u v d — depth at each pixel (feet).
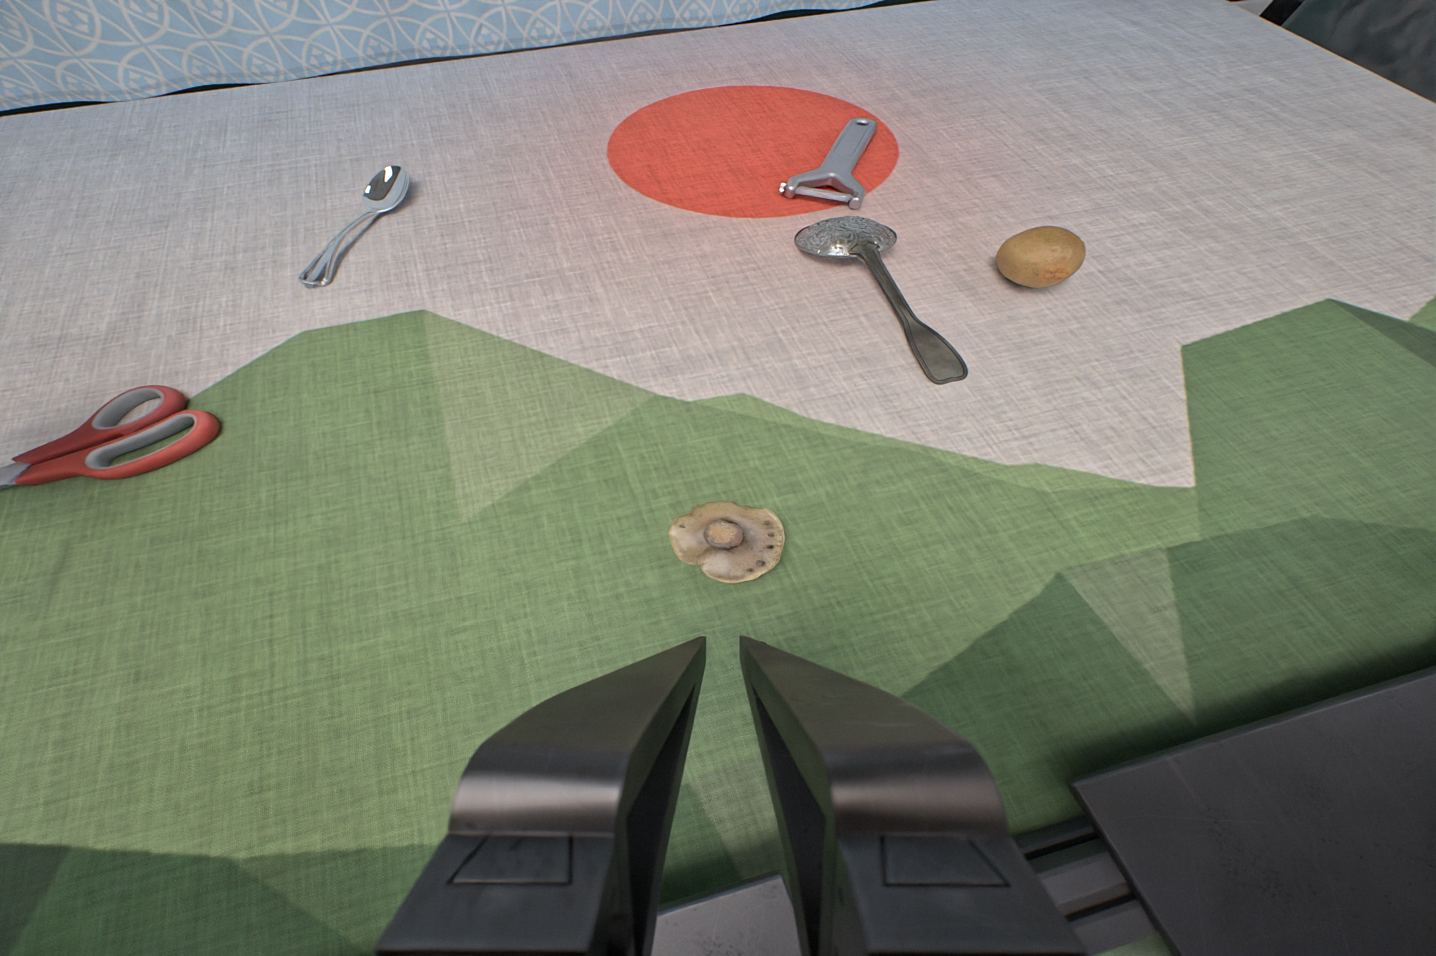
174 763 0.710
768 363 1.041
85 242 1.238
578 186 1.327
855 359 1.044
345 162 1.387
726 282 1.154
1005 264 1.083
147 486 0.918
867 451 0.940
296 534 0.871
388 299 1.137
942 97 1.519
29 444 0.962
